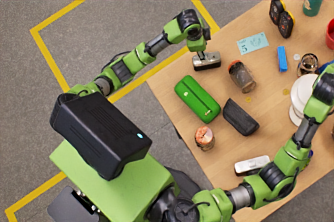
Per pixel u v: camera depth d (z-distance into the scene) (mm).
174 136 2676
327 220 2447
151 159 1230
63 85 2851
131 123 1096
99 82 1531
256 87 1864
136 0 2965
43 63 2912
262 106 1838
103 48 2894
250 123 1740
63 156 1261
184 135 1841
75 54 2904
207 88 1887
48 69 2896
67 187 1271
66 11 3001
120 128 1062
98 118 1053
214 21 2858
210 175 1783
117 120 1080
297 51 1888
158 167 1221
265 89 1857
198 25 1522
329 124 1787
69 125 1036
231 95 1866
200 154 1811
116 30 2919
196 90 1831
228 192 1301
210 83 1891
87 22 2960
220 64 1891
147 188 1209
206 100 1814
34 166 2722
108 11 2966
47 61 2912
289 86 1849
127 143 1033
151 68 2816
